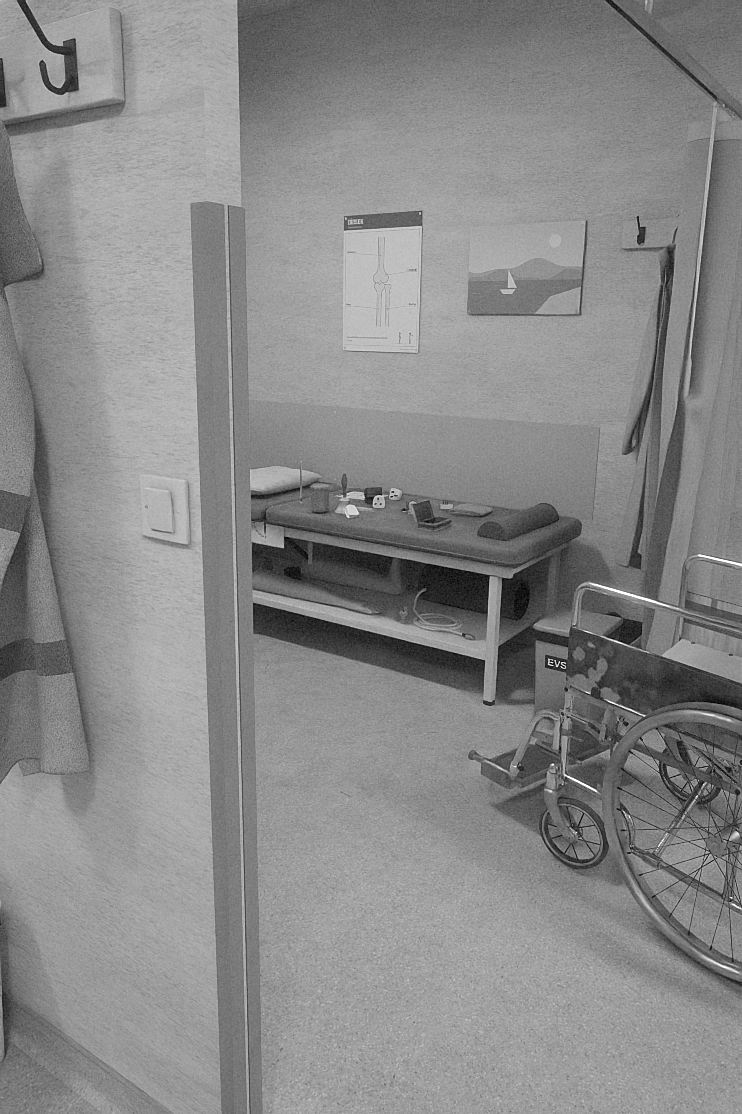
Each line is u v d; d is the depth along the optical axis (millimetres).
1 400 1140
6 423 1148
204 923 1285
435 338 3809
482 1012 1769
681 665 1903
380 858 2277
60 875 1492
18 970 1650
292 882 2174
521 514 3271
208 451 1081
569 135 3307
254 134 4145
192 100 986
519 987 1838
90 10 1048
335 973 1870
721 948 1963
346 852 2301
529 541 3106
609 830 2043
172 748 1245
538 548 3130
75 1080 1591
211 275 1024
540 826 2279
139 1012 1436
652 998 1813
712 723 1783
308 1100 1563
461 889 2156
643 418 3262
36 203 1176
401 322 3883
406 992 1820
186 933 1316
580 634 2124
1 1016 1610
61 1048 1609
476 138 3519
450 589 3617
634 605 3534
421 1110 1546
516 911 2077
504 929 2015
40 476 1295
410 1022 1741
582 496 3564
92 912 1457
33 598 1246
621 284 3307
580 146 3292
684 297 2591
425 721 3072
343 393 4151
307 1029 1720
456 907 2089
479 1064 1644
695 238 2547
